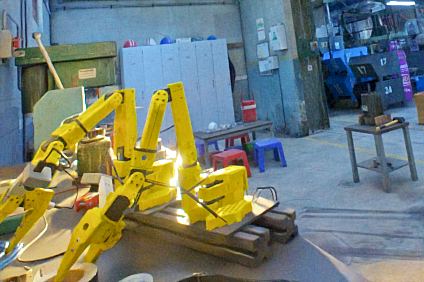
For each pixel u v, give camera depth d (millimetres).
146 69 5840
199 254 603
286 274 510
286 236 599
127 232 736
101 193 601
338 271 500
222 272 539
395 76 7748
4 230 817
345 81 7625
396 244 2140
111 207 541
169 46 6104
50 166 615
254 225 646
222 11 7225
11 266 658
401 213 2528
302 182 3467
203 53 6379
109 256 642
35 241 757
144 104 5716
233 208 617
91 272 519
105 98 750
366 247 2154
